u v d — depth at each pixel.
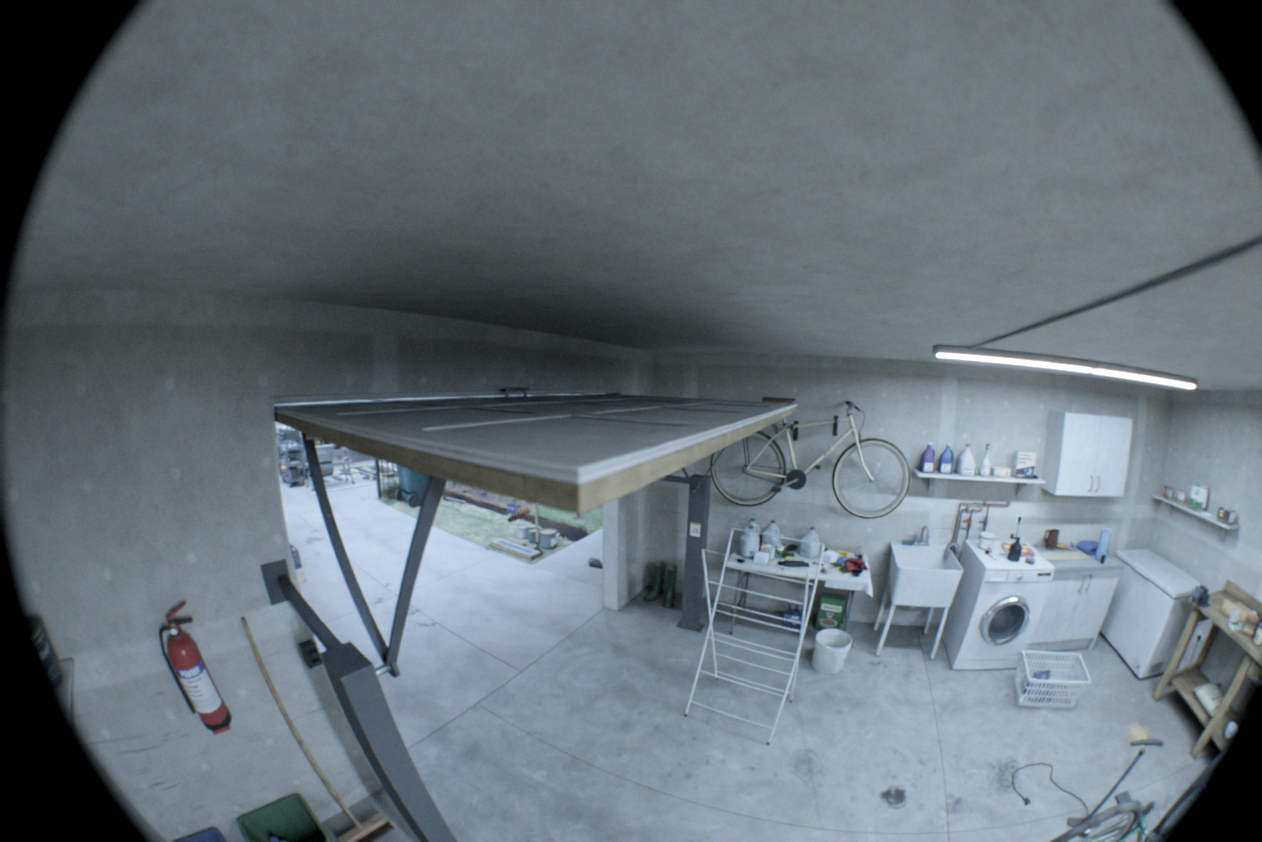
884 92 0.280
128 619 0.375
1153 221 0.229
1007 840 0.653
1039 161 0.280
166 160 0.173
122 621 0.346
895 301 1.171
